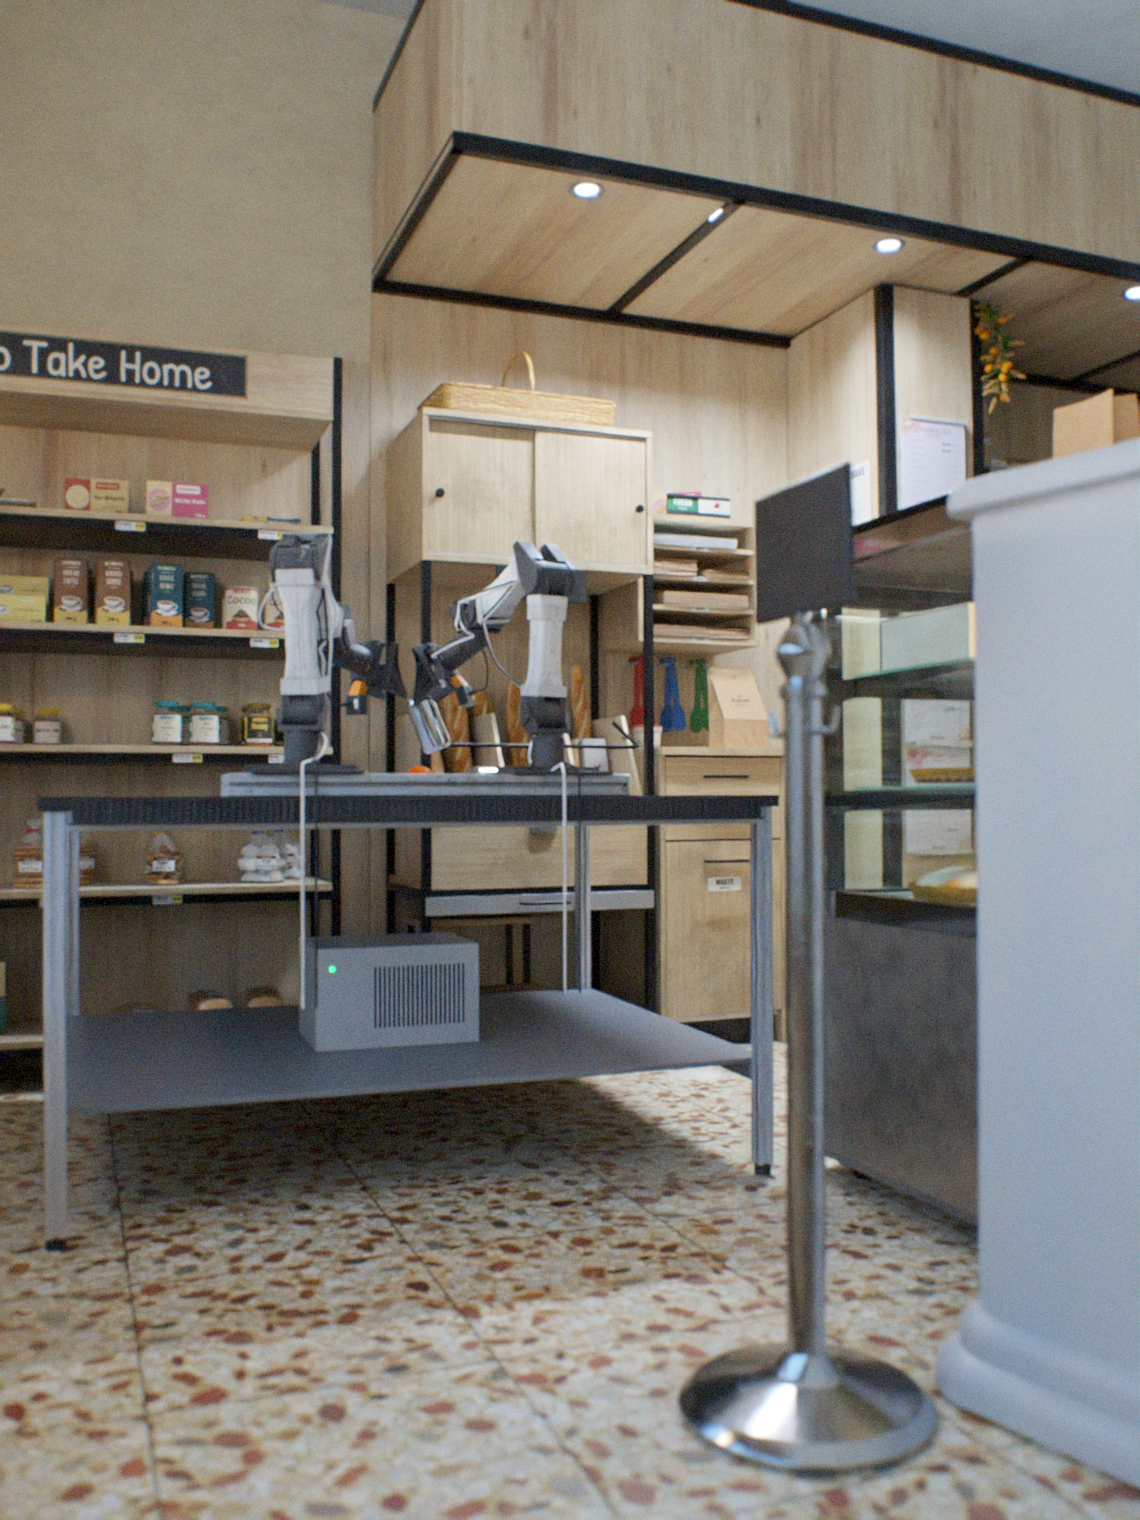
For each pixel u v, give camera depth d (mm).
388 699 3962
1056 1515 1315
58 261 3691
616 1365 1695
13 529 3342
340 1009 2683
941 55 3693
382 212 3886
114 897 3337
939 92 3686
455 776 2374
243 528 3483
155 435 3706
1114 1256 1453
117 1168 2609
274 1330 1808
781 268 3914
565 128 3260
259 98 3912
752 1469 1422
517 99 3215
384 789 2329
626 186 3379
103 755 3337
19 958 3560
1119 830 1459
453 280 4000
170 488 3445
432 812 2316
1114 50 4234
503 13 3208
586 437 3775
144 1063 2543
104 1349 1738
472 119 3171
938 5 4003
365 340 4012
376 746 3972
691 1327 1818
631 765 3875
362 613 3968
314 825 2284
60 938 2138
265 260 3907
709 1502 1354
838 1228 2236
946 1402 1576
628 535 3814
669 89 3370
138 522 3383
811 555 1557
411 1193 2451
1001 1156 1584
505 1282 1994
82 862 3477
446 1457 1453
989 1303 1594
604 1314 1867
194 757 3419
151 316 3782
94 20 3741
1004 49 4242
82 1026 2957
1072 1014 1506
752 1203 2381
